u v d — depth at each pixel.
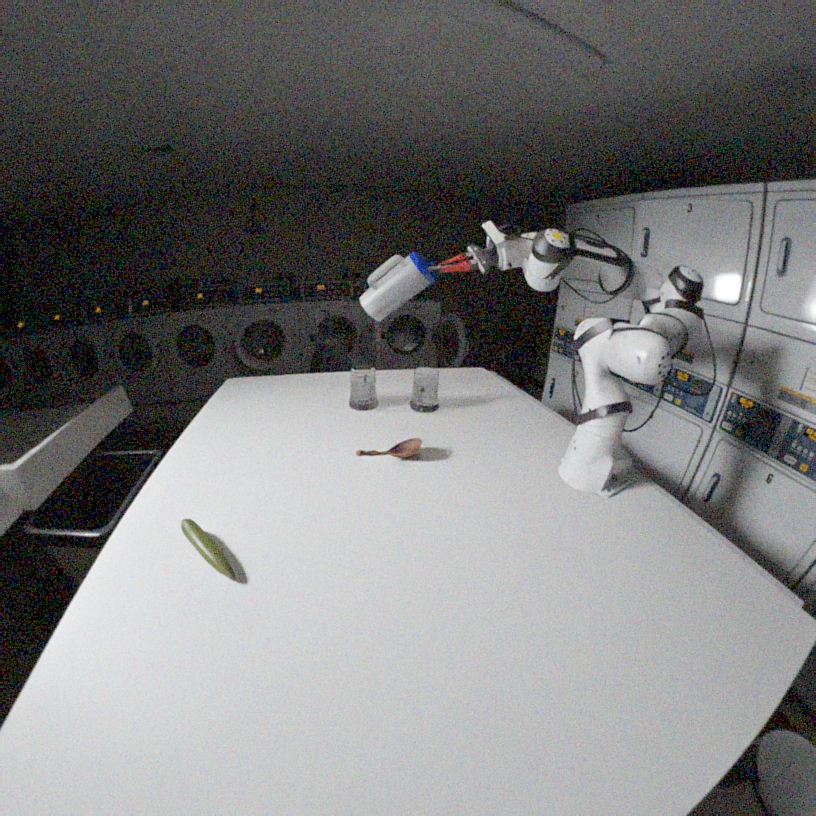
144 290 2.933
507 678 0.303
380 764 0.208
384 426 0.955
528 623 0.378
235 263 3.172
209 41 0.682
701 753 0.161
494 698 0.279
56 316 2.370
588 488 0.664
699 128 0.958
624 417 0.607
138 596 0.342
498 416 1.056
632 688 0.259
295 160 2.257
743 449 0.953
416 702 0.278
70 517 0.693
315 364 2.643
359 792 0.179
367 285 3.372
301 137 1.802
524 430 0.964
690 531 0.511
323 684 0.290
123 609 0.313
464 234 3.729
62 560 0.567
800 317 0.671
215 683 0.262
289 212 3.117
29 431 0.811
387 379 1.369
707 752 0.159
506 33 0.691
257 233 3.112
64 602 0.871
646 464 1.469
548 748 0.214
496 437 0.916
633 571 0.443
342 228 3.352
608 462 0.634
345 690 0.287
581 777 0.177
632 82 0.834
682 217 1.052
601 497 0.647
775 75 0.445
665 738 0.190
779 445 0.791
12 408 2.065
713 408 1.106
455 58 0.946
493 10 0.593
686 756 0.164
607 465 0.634
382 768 0.204
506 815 0.155
